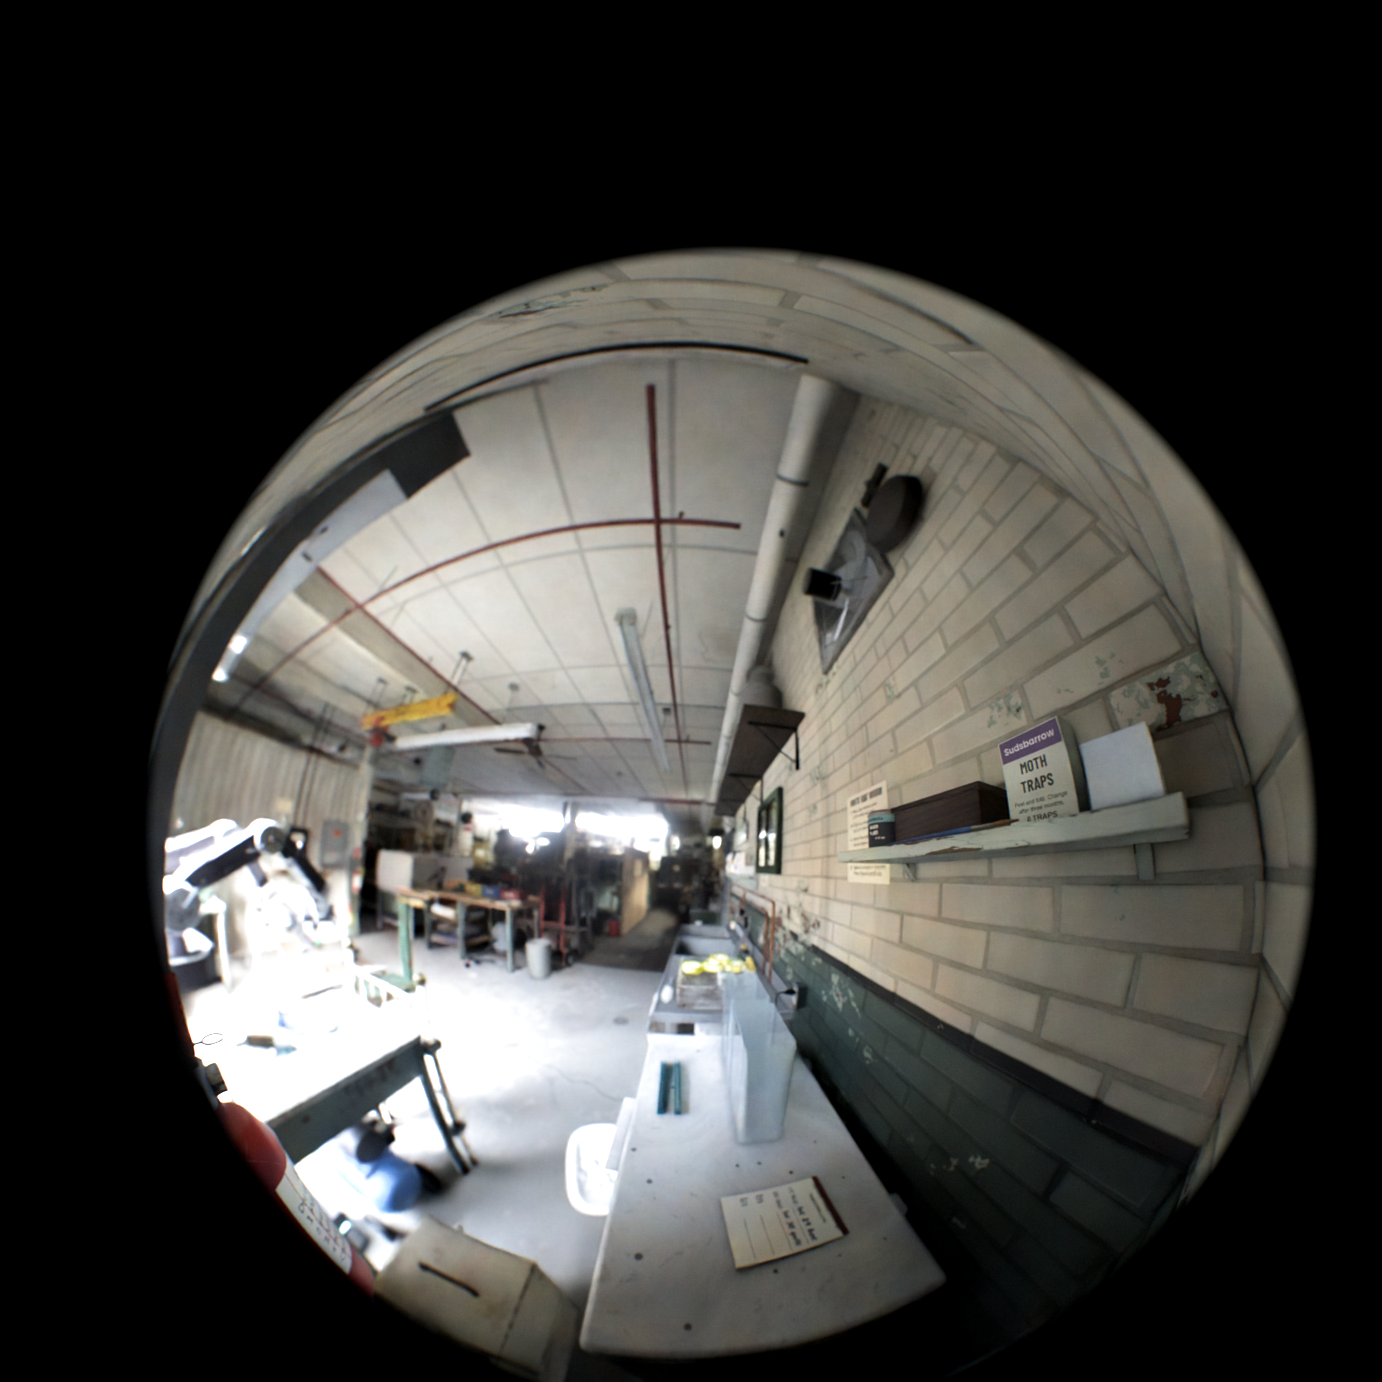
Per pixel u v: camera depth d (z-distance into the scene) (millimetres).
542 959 2644
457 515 525
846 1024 674
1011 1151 127
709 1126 452
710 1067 696
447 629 1299
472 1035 1287
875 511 390
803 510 860
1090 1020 122
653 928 6205
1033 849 184
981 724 336
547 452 419
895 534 374
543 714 2986
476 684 2120
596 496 730
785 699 1545
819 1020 842
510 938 2604
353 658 1009
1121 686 106
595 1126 856
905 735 543
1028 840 162
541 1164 579
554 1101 1004
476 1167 413
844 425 377
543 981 2570
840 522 668
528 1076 1130
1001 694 286
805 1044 910
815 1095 555
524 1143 655
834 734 919
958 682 372
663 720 3358
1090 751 107
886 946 571
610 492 725
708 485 750
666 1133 417
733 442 524
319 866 1228
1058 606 149
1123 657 92
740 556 1201
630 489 730
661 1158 343
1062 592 134
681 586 1435
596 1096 1144
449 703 1576
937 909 432
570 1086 1168
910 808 385
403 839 3068
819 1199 239
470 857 8245
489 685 2196
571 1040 1658
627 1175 285
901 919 537
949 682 393
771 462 615
